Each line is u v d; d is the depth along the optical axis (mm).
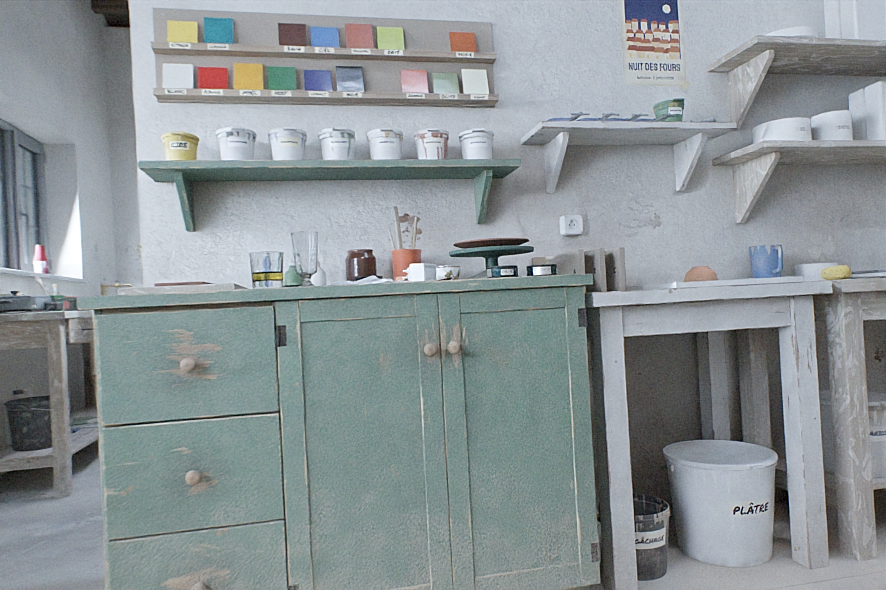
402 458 1545
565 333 1639
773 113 2451
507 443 1601
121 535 1406
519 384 1611
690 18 2384
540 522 1615
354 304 1523
